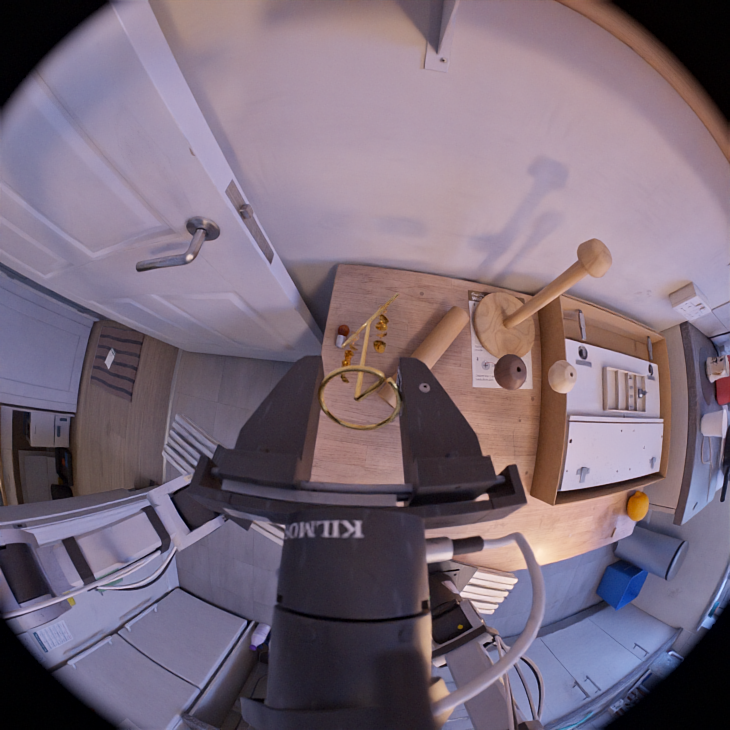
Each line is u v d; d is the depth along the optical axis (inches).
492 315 18.55
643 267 10.54
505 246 15.29
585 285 16.10
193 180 7.34
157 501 9.12
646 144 3.12
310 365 5.81
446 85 5.68
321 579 2.18
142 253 12.25
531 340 18.04
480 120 6.96
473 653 6.01
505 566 14.71
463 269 19.49
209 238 11.28
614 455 13.57
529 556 2.54
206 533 9.85
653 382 15.00
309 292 28.58
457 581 13.49
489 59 3.82
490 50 3.39
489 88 5.19
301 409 4.84
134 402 49.16
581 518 14.91
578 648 15.91
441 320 18.16
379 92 6.63
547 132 6.09
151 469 45.49
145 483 44.69
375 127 8.59
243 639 29.13
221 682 15.38
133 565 5.69
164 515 8.88
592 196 8.15
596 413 15.05
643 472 12.70
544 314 18.13
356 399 5.46
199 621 28.76
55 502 19.11
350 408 18.22
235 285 17.58
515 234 13.78
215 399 48.60
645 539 25.45
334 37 3.95
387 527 2.72
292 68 5.37
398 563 2.41
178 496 10.25
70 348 46.37
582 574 34.25
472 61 4.18
